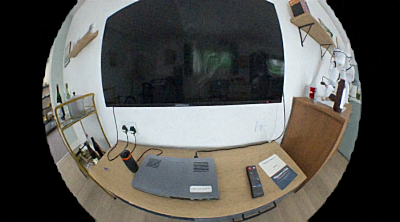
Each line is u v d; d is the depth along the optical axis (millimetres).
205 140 547
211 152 516
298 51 389
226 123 517
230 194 253
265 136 557
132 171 314
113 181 220
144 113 497
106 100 363
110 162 323
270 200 169
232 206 197
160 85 352
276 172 292
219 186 299
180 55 323
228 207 196
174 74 342
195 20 284
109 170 269
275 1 285
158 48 312
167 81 348
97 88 443
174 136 538
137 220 201
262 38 299
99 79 426
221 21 285
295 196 259
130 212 247
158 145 561
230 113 501
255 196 205
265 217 226
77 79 399
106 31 255
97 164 258
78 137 643
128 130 524
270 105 494
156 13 264
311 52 375
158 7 254
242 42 309
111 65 316
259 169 346
